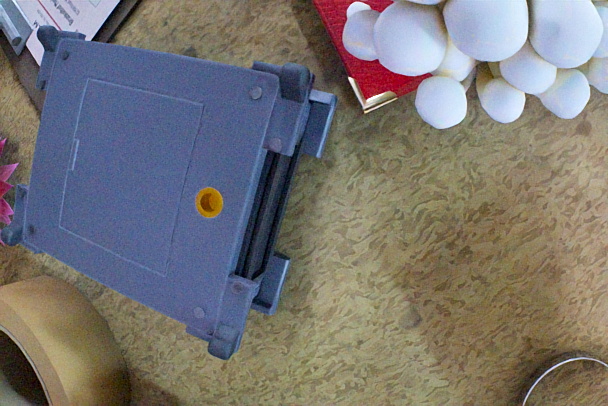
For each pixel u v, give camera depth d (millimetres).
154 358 203
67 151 140
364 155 167
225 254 128
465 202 159
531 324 155
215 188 127
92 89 135
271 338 184
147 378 206
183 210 130
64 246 144
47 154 143
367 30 100
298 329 180
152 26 188
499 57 80
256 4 173
